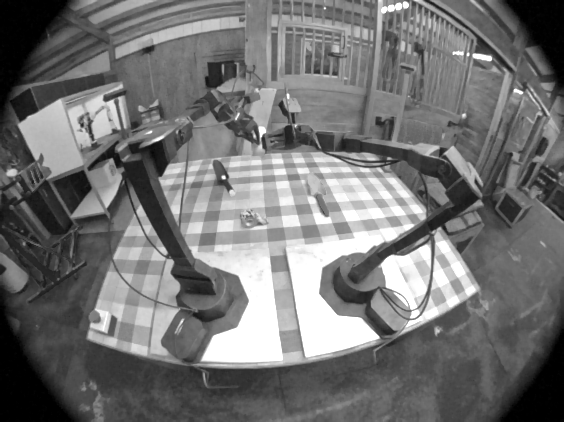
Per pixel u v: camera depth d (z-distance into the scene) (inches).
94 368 25.19
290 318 18.77
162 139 8.09
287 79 46.38
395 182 39.95
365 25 130.05
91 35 69.65
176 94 149.64
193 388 30.97
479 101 70.25
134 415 19.92
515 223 72.14
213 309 15.99
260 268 22.86
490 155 76.75
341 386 33.66
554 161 87.78
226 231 28.11
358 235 27.98
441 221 9.74
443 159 7.64
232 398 30.69
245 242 26.69
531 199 108.85
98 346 30.98
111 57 98.06
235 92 48.92
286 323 18.32
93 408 16.56
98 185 81.87
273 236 27.68
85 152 63.21
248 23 33.44
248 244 26.44
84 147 72.11
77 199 73.20
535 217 82.83
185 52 124.55
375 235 27.95
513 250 59.76
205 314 15.90
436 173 8.18
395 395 28.94
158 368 32.84
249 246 26.18
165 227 11.04
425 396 26.21
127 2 58.00
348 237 27.69
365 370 36.37
